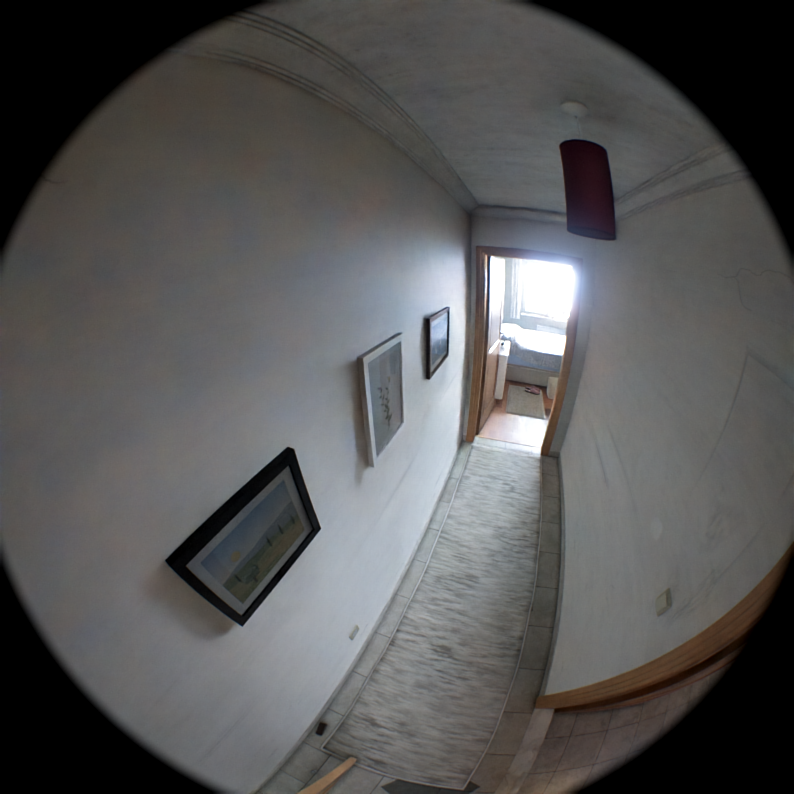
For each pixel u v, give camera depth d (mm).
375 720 787
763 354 176
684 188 317
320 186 473
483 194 1563
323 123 388
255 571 471
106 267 160
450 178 1202
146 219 187
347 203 577
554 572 1606
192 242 272
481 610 1455
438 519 2240
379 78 329
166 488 302
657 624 366
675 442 664
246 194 322
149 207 182
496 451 2994
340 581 881
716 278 344
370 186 643
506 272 5454
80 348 155
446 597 1583
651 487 786
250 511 461
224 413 405
